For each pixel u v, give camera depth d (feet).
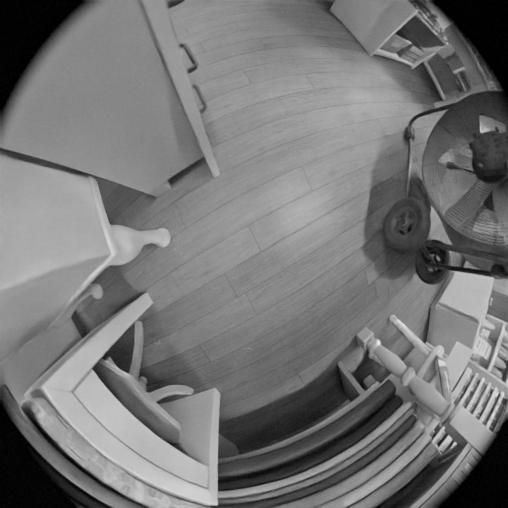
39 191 0.221
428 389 0.747
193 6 0.847
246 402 1.913
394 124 1.608
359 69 1.397
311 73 1.362
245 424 2.009
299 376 1.951
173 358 1.662
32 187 0.185
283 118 1.436
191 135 0.846
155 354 1.624
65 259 0.334
